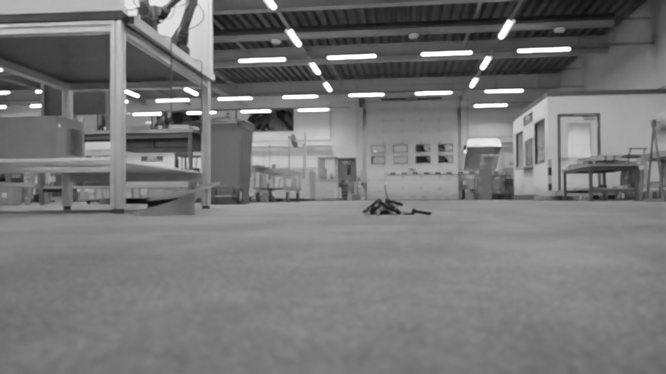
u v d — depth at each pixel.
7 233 0.992
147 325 0.255
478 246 0.667
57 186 7.247
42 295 0.338
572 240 0.752
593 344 0.218
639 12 17.527
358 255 0.568
